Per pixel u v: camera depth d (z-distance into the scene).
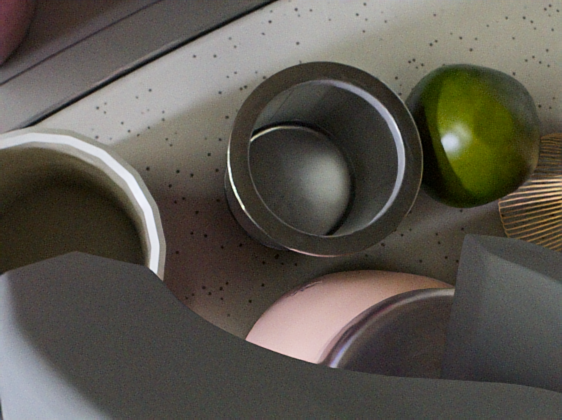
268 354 0.103
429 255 0.348
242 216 0.305
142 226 0.262
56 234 0.304
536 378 0.145
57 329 0.107
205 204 0.323
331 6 0.329
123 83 0.311
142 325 0.108
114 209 0.309
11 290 0.127
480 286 0.159
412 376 0.221
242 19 0.321
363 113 0.286
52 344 0.103
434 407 0.097
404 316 0.219
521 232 0.343
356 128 0.303
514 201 0.355
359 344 0.217
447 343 0.188
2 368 0.110
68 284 0.127
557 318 0.137
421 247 0.347
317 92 0.280
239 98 0.323
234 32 0.320
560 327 0.137
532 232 0.358
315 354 0.248
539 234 0.359
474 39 0.345
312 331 0.252
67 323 0.109
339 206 0.336
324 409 0.094
